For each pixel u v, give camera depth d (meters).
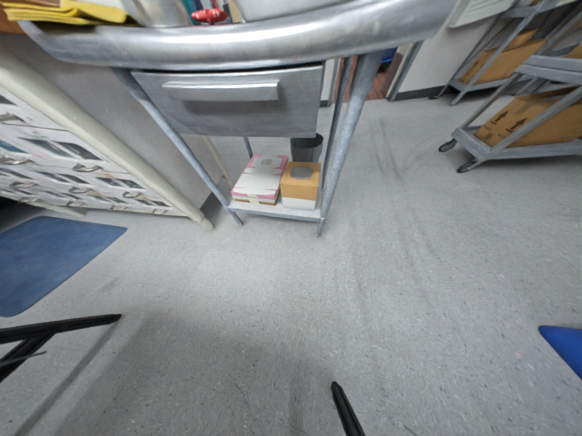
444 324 0.664
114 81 0.553
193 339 0.703
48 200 1.024
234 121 0.377
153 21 0.289
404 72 2.078
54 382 0.692
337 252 0.898
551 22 1.797
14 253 1.097
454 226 0.941
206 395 0.598
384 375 0.586
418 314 0.687
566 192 1.027
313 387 0.580
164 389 0.624
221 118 0.379
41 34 0.338
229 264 0.914
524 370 0.595
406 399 0.555
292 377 0.598
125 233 1.151
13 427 0.644
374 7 0.213
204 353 0.669
